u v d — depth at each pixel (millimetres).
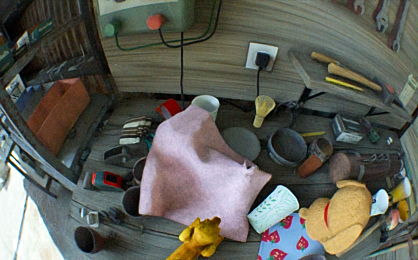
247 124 543
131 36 387
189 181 371
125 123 498
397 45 218
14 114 120
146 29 294
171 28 295
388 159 330
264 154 469
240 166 325
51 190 928
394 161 326
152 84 534
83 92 497
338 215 223
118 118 525
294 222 333
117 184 337
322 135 533
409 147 530
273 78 481
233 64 457
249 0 303
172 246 289
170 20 279
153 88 549
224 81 509
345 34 311
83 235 228
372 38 278
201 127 381
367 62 353
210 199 366
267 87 511
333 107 540
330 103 527
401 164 321
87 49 558
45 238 532
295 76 463
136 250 267
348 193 235
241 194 320
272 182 410
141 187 309
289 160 453
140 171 376
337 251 191
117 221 301
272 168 439
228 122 544
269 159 458
